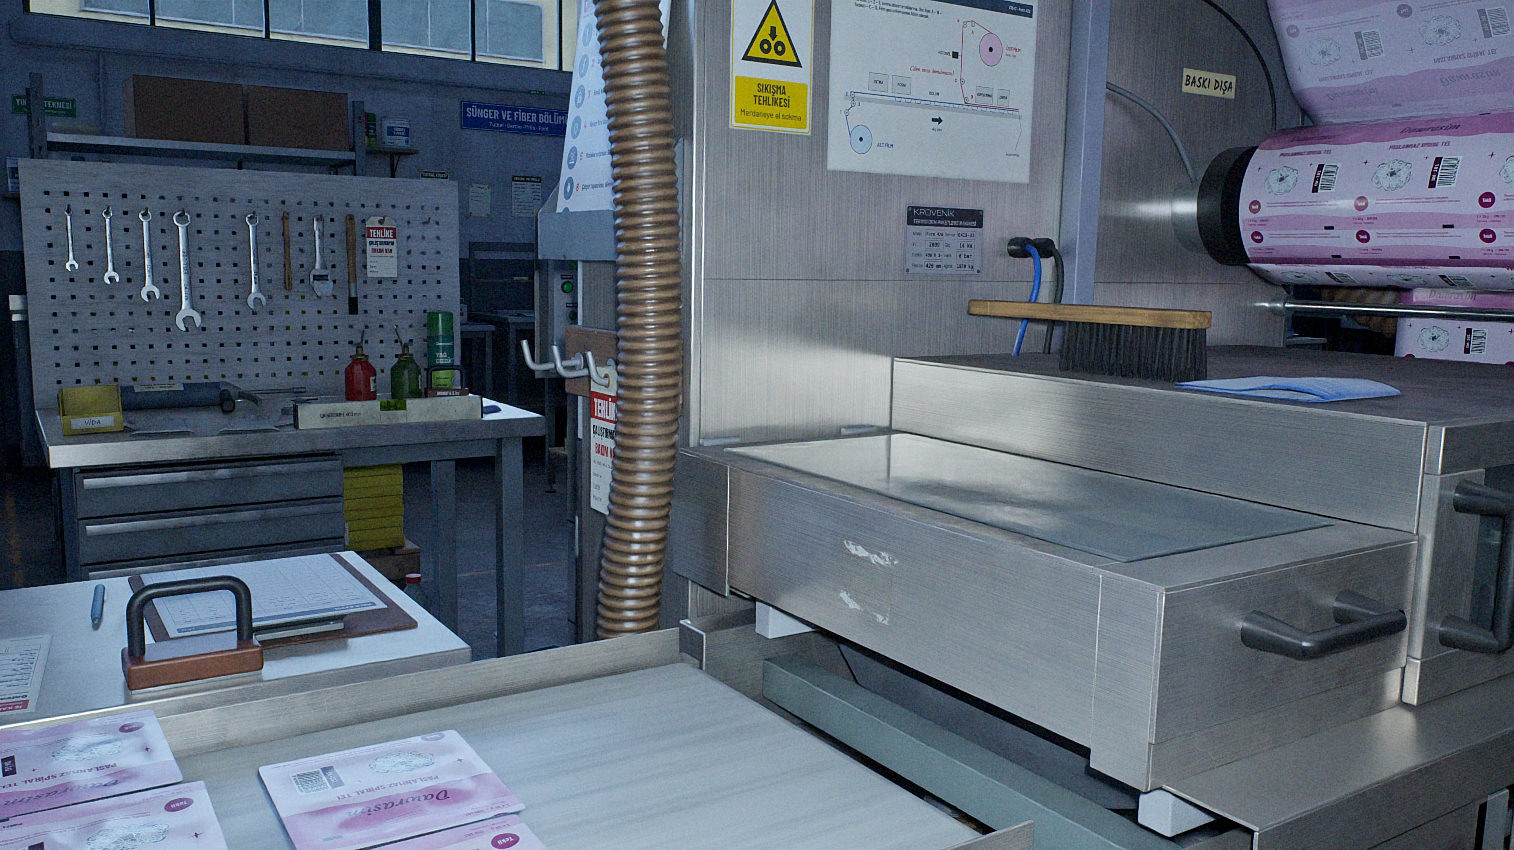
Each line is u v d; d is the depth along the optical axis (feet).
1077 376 3.708
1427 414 2.881
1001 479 4.169
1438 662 2.834
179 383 8.899
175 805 2.299
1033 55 4.518
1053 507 4.909
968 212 4.442
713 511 3.685
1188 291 5.200
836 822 2.558
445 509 10.247
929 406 4.183
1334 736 2.644
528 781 2.730
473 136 25.310
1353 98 4.576
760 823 2.547
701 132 3.788
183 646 3.289
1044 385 3.720
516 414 8.891
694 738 2.993
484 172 25.542
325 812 2.286
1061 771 3.100
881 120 4.167
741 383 3.995
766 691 3.919
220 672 3.258
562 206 4.352
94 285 8.763
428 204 10.022
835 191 4.102
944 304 4.440
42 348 8.635
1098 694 2.424
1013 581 2.609
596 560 4.589
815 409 4.177
